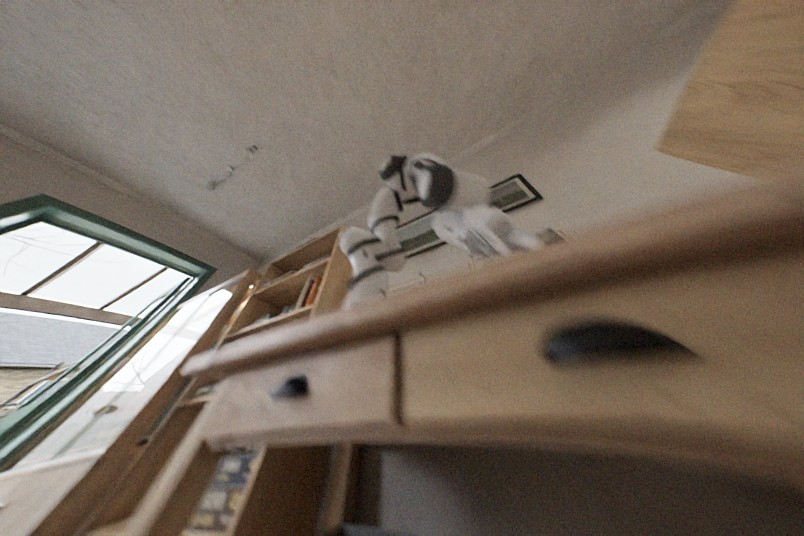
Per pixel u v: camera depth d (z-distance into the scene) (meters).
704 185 0.771
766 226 0.183
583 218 0.903
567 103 1.495
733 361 0.171
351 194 2.115
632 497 0.482
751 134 0.436
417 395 0.261
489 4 1.236
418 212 1.639
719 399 0.164
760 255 0.199
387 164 0.721
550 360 0.215
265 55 1.379
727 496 0.451
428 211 1.572
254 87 1.494
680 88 1.083
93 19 1.349
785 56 0.390
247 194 2.116
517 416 0.204
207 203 2.201
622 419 0.175
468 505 0.579
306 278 1.402
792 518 0.429
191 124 1.674
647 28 1.350
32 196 1.741
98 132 1.757
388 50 1.350
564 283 0.243
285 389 0.353
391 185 0.772
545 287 0.250
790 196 0.174
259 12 1.263
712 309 0.190
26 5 1.352
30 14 1.372
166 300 2.264
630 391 0.181
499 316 0.269
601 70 1.453
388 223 0.725
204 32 1.331
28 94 1.627
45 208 1.781
